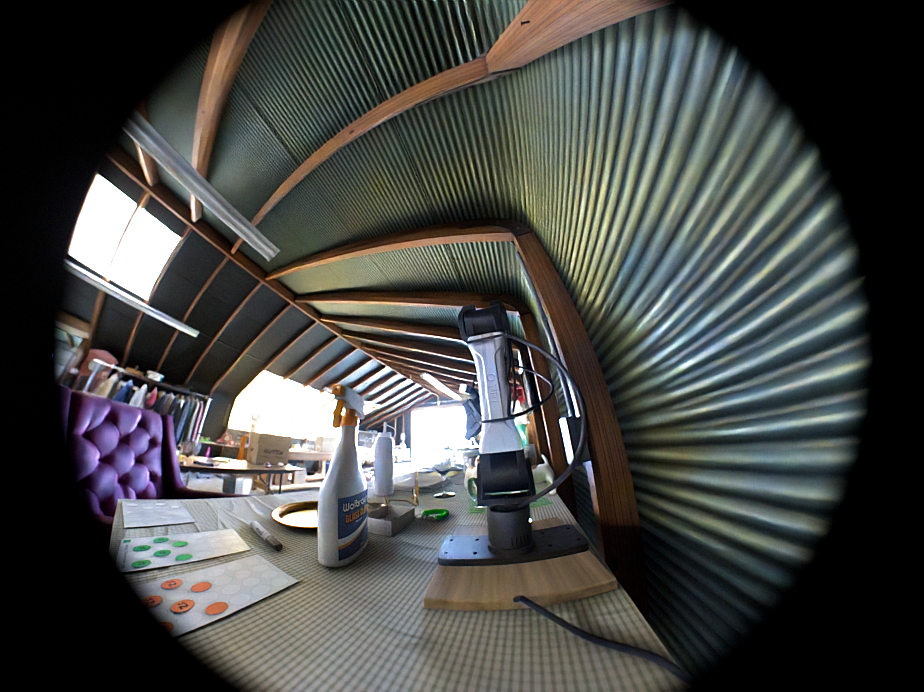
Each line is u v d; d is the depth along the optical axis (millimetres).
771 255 59
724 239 95
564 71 167
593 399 405
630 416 323
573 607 90
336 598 104
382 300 1779
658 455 228
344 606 97
